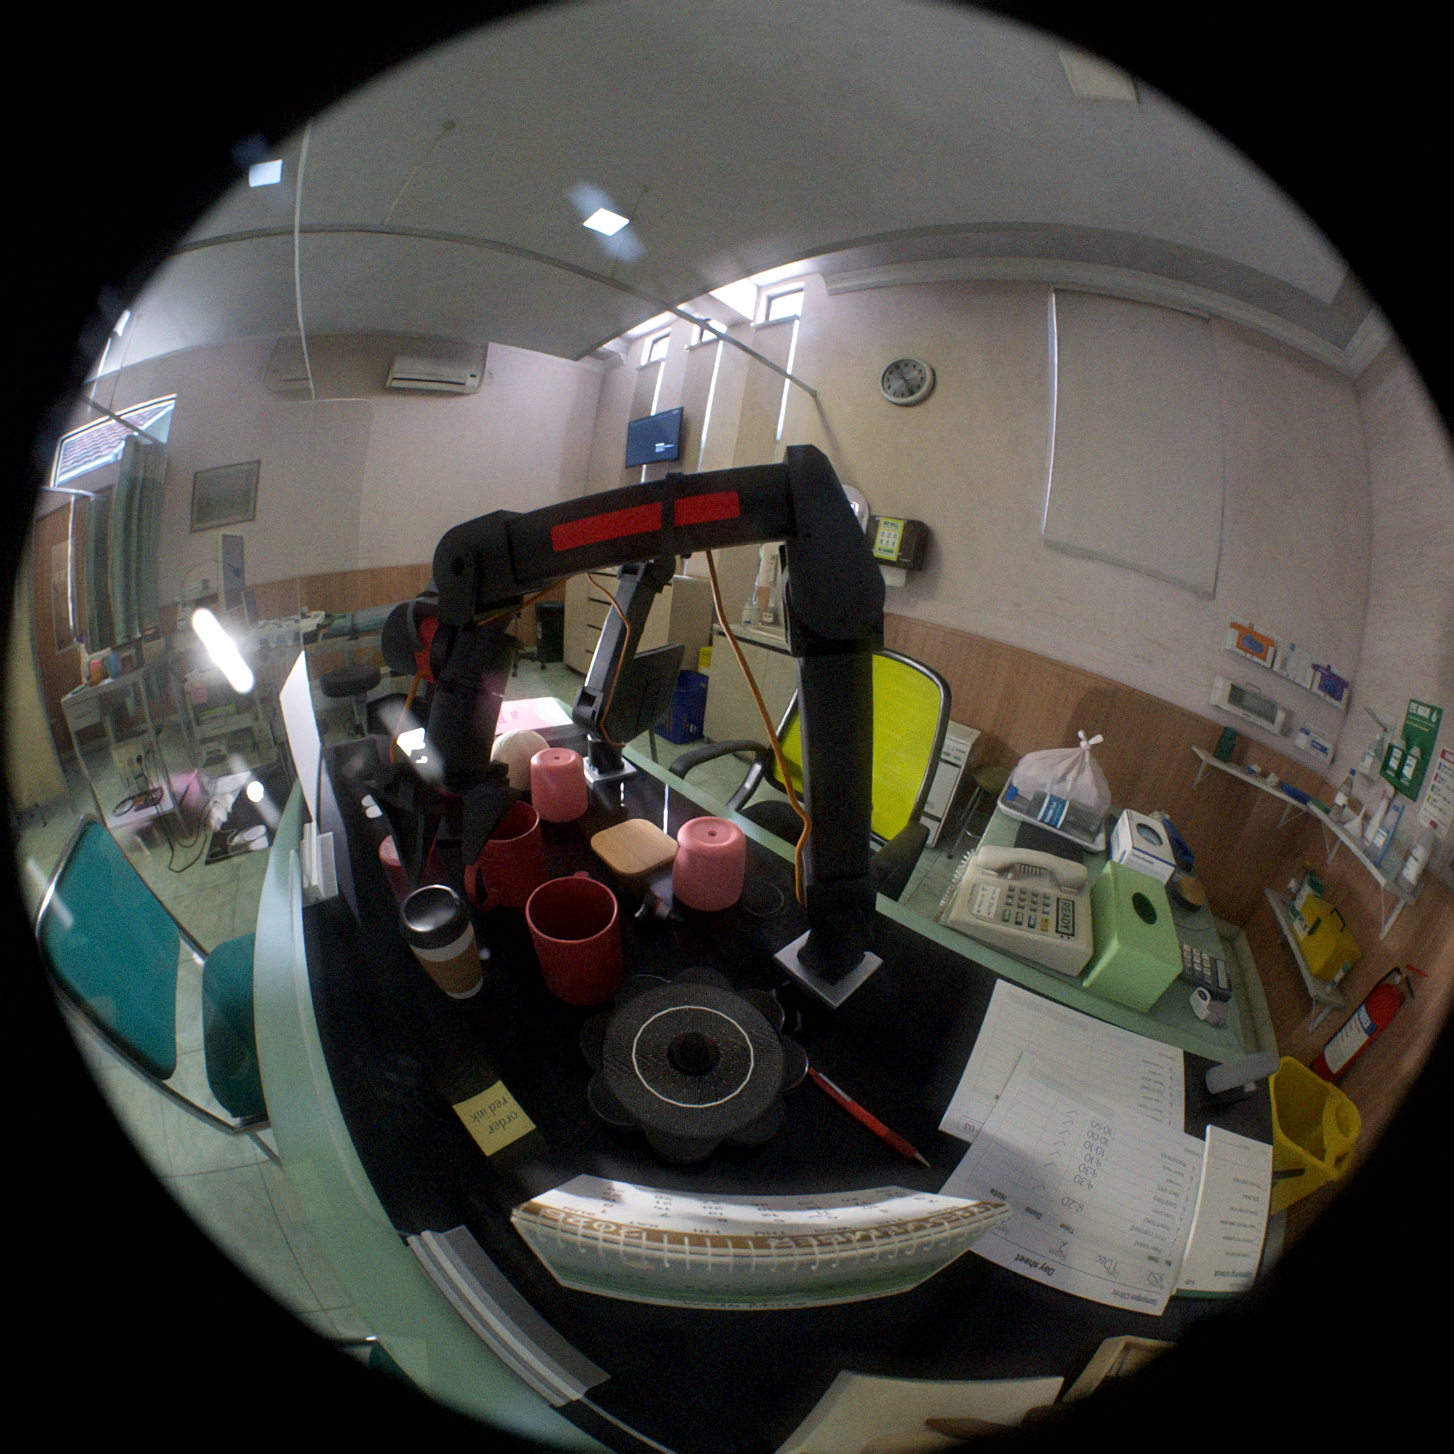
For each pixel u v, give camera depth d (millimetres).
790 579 237
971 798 1944
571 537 241
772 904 496
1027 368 1373
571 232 1055
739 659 304
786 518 239
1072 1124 200
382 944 299
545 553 243
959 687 2047
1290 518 701
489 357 2480
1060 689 1710
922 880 1693
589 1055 243
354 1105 140
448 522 2964
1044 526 1635
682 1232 95
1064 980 400
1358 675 540
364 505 2285
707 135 501
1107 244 617
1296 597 783
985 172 463
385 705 266
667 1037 274
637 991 310
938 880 1697
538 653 4005
